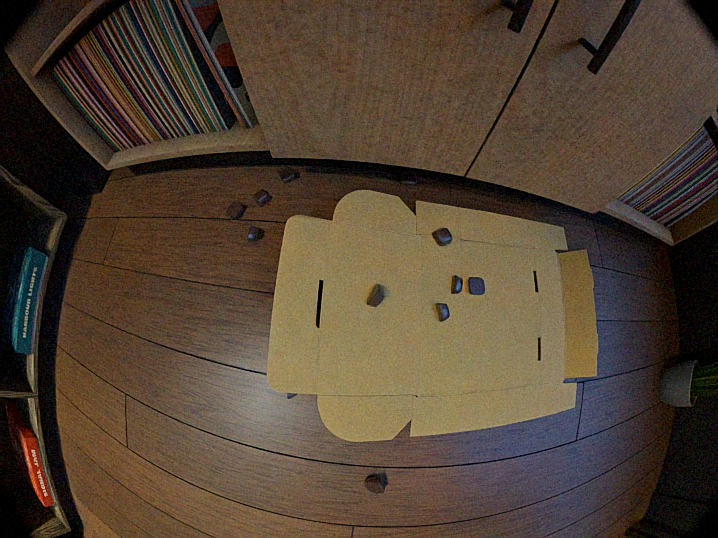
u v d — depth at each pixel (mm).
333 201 469
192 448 320
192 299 405
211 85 284
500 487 311
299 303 342
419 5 136
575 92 170
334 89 247
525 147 281
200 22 170
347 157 368
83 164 424
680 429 236
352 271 378
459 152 324
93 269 413
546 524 263
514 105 223
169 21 149
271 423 349
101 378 338
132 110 283
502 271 421
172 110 311
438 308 388
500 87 206
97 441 282
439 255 421
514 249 435
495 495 306
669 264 470
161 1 112
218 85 301
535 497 294
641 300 425
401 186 484
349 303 365
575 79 154
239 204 446
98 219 457
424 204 443
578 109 189
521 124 246
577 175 295
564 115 207
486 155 317
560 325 397
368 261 389
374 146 339
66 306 376
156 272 418
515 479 314
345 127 308
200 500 284
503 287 413
